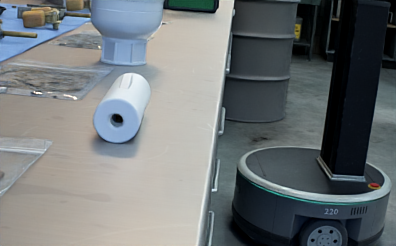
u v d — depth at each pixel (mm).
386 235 2462
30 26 763
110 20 555
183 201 275
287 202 2130
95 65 566
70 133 357
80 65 559
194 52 693
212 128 396
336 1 7273
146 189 285
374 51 2159
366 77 2182
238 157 3288
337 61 2323
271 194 2160
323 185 2203
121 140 346
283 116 4201
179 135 374
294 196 2116
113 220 248
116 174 300
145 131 375
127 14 552
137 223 248
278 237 2166
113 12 552
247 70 3922
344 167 2265
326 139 2399
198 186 295
